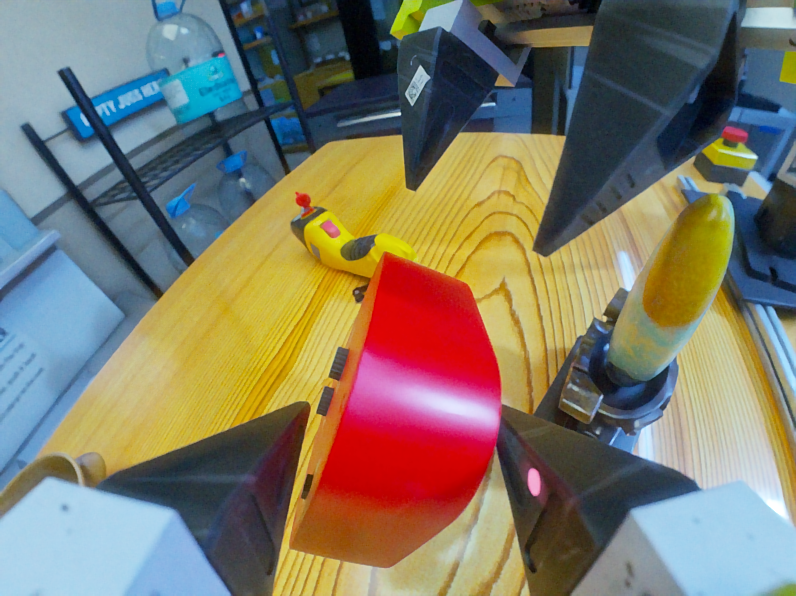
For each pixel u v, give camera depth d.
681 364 0.202
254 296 0.352
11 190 0.412
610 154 0.053
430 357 0.075
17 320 0.389
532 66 1.290
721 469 0.146
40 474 0.178
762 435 0.150
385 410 0.065
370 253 0.273
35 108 0.412
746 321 0.206
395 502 0.066
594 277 0.280
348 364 0.097
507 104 0.855
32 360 0.418
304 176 0.582
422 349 0.076
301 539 0.081
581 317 0.253
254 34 2.533
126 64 0.554
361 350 0.070
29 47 0.365
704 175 0.370
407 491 0.066
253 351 0.293
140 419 0.257
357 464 0.063
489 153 0.509
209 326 0.332
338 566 0.160
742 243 0.231
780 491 0.125
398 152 0.576
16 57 0.352
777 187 0.208
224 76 0.582
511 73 0.107
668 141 0.052
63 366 0.476
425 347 0.077
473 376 0.076
